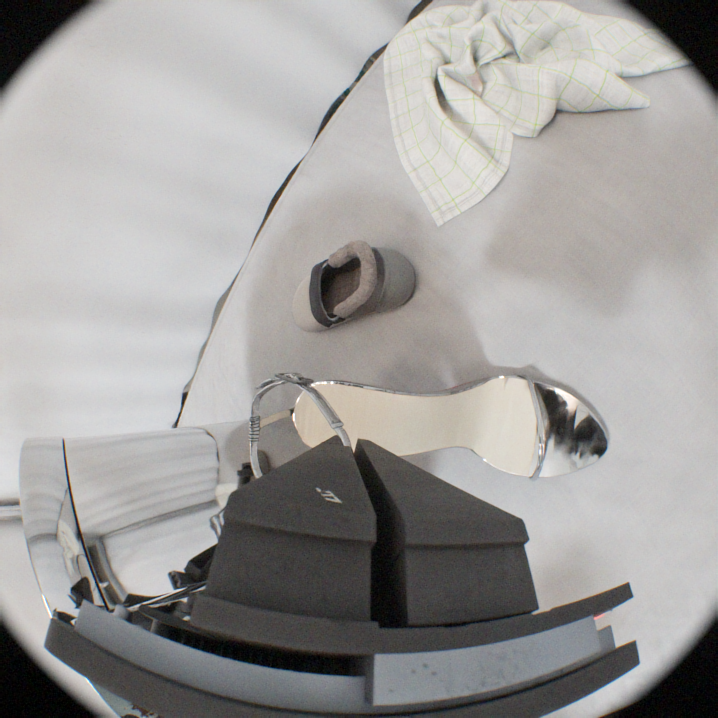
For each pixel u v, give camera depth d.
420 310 0.285
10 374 0.300
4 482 0.385
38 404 0.378
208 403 0.545
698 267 0.133
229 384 0.493
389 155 0.304
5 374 0.292
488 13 0.163
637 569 0.148
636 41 0.107
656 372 0.161
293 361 0.392
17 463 0.392
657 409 0.159
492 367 0.244
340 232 0.346
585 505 0.189
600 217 0.183
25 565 0.362
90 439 0.179
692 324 0.140
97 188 0.254
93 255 0.310
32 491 0.101
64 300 0.322
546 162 0.205
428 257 0.279
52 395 0.399
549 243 0.212
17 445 0.382
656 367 0.161
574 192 0.194
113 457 0.165
